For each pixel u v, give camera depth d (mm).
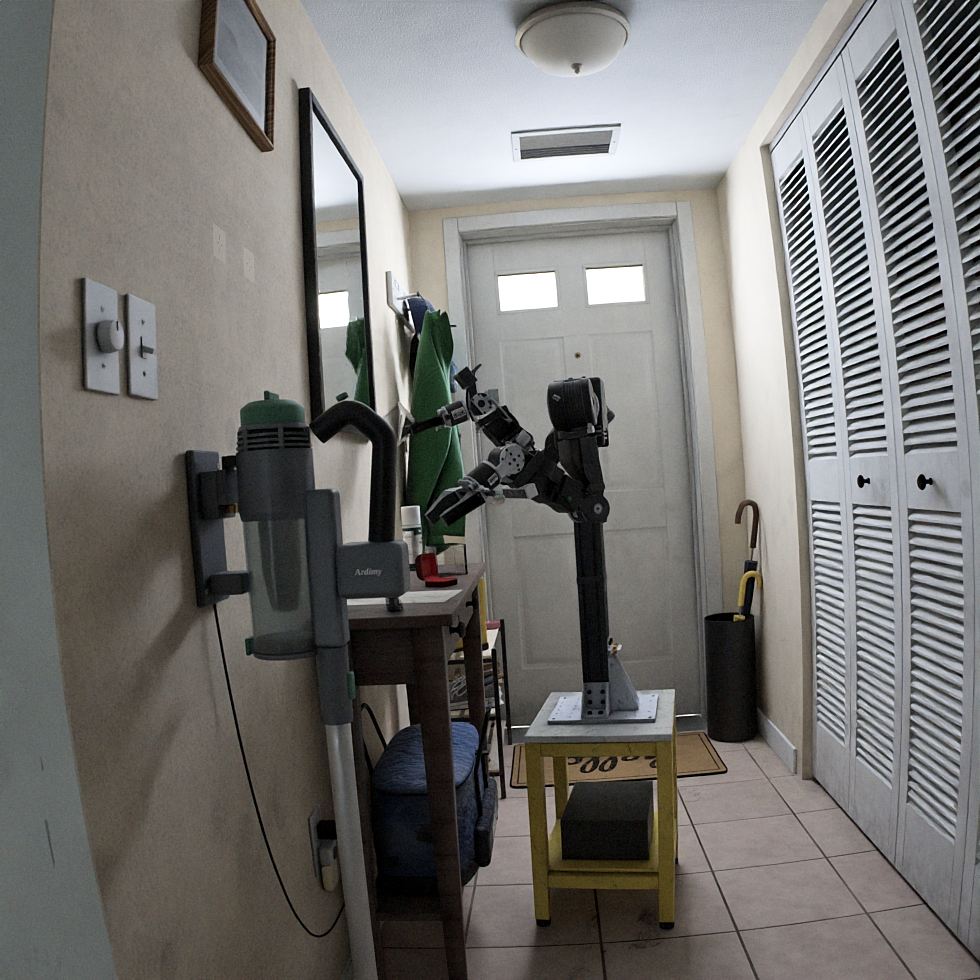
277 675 1298
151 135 927
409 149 2560
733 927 1637
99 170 800
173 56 985
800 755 2467
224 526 1128
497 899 1894
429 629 1456
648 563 3250
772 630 2789
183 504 996
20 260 693
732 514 3094
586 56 1798
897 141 2486
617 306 3246
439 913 1480
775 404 2592
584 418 1685
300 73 1632
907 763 1703
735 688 2895
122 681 802
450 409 2088
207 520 1037
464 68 2031
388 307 2597
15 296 694
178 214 1012
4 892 706
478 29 1832
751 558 2924
